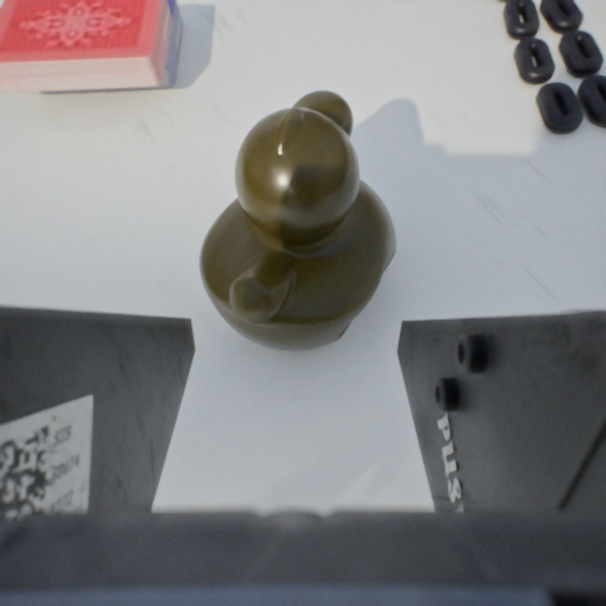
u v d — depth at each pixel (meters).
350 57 0.310
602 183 0.248
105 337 0.074
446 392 0.087
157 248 0.245
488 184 0.252
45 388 0.058
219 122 0.288
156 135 0.286
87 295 0.234
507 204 0.245
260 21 0.333
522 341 0.063
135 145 0.282
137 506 0.091
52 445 0.059
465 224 0.241
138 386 0.090
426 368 0.108
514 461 0.065
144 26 0.280
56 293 0.235
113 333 0.078
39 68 0.272
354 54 0.311
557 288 0.220
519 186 0.250
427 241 0.237
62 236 0.252
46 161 0.279
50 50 0.273
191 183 0.266
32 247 0.250
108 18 0.285
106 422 0.076
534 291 0.220
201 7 0.345
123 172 0.272
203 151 0.277
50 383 0.059
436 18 0.322
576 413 0.051
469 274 0.227
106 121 0.293
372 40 0.316
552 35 0.306
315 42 0.319
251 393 0.204
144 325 0.093
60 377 0.061
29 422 0.054
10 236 0.254
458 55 0.303
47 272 0.242
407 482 0.183
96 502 0.073
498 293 0.221
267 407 0.201
